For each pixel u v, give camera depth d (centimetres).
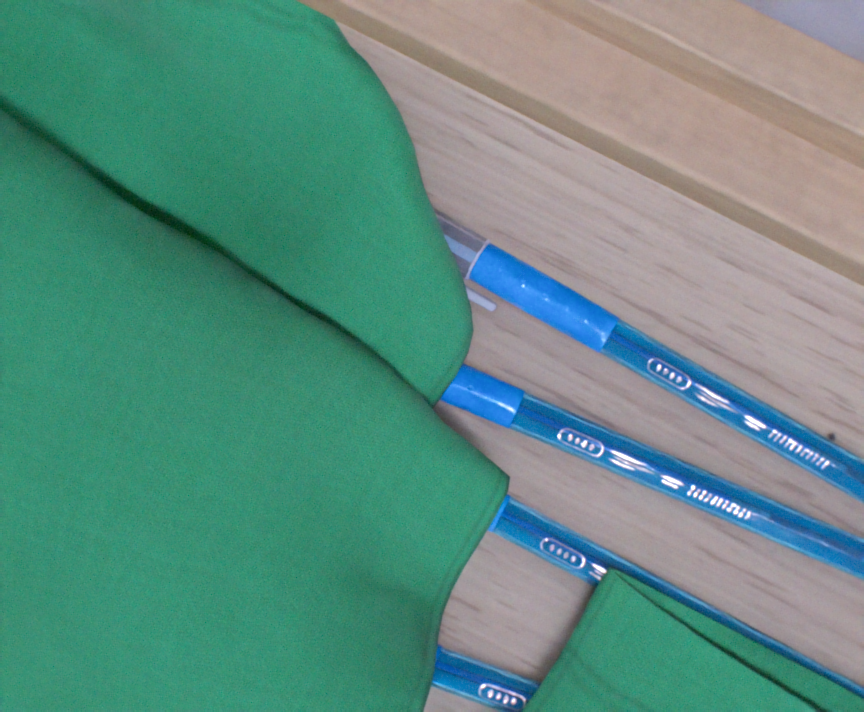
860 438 44.6
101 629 39.6
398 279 43.1
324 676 39.2
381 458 41.6
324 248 43.5
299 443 41.0
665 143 38.1
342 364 41.8
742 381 44.8
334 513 40.9
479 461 42.3
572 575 43.8
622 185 45.8
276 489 40.6
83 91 45.7
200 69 44.0
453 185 45.7
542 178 45.8
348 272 43.3
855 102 36.8
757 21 37.1
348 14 39.0
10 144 42.8
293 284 43.6
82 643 39.9
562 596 43.7
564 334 45.0
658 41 37.3
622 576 42.8
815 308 45.2
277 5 42.7
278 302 42.2
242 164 44.8
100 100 45.7
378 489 41.5
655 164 38.3
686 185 38.4
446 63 38.8
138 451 40.3
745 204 37.9
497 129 46.0
